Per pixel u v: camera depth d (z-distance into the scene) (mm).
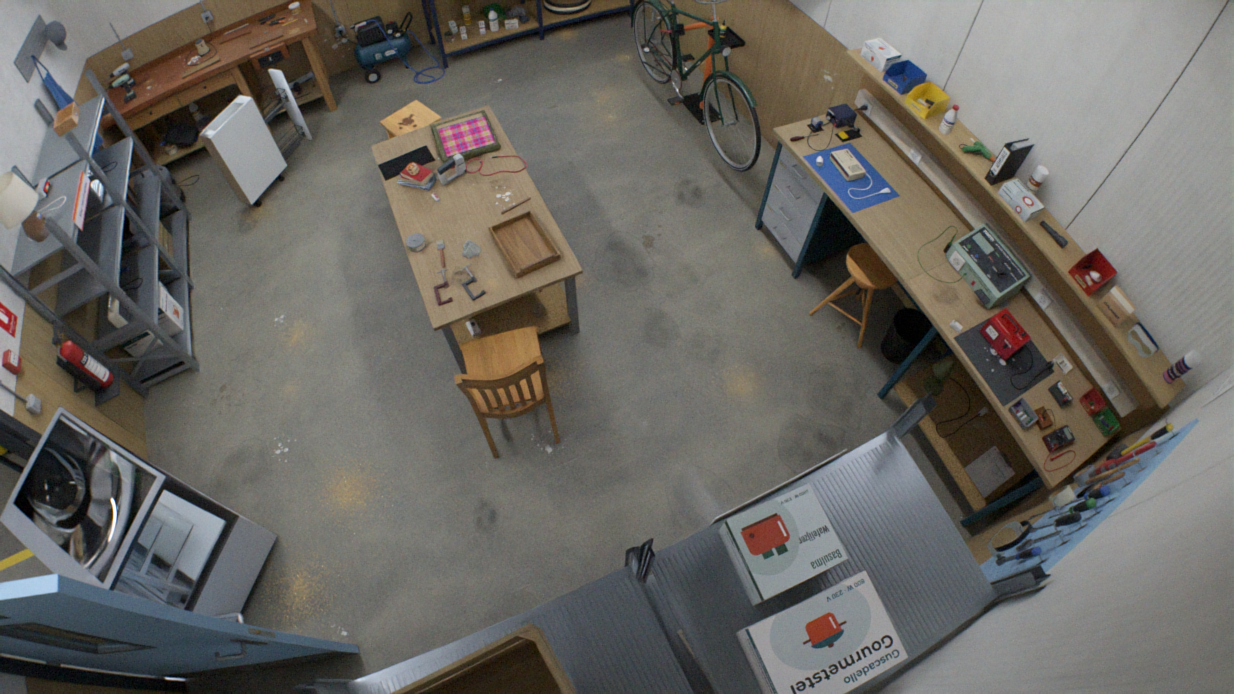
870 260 3357
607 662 1297
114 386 3007
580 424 3520
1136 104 1873
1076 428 2518
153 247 3514
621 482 3355
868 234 3058
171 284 3864
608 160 4549
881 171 3295
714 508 3283
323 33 4815
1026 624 1036
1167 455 1453
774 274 4036
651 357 3730
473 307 3114
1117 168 2093
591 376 3668
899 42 2981
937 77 2854
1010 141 2600
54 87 3074
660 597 1743
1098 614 806
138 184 4006
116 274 2898
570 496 3316
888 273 3312
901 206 3165
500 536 3206
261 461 3384
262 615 2948
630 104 4884
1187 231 1869
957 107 2639
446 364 3705
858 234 3935
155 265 3465
